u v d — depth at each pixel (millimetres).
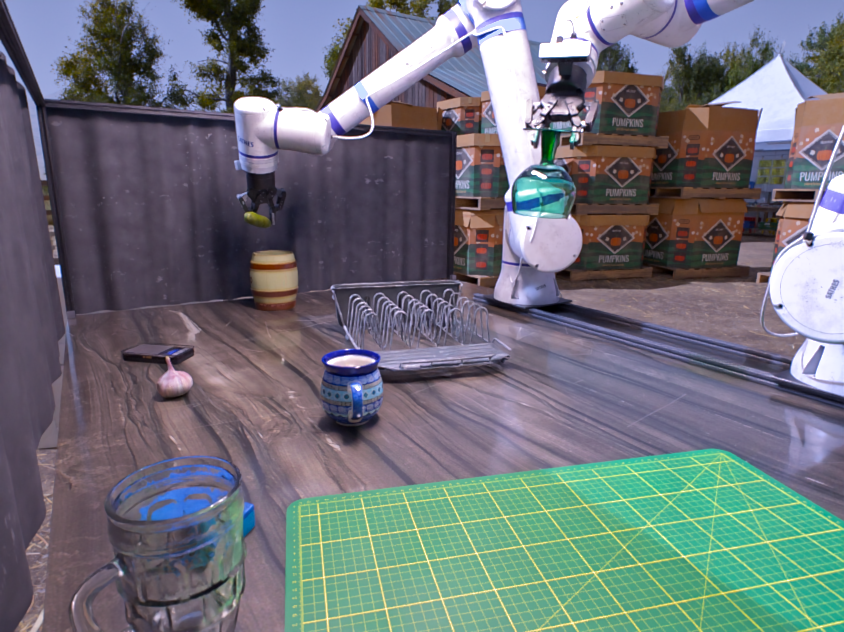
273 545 537
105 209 1460
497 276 6180
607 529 564
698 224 6797
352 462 700
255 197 1451
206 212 1615
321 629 433
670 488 643
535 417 845
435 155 1998
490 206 5935
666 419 843
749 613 454
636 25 979
